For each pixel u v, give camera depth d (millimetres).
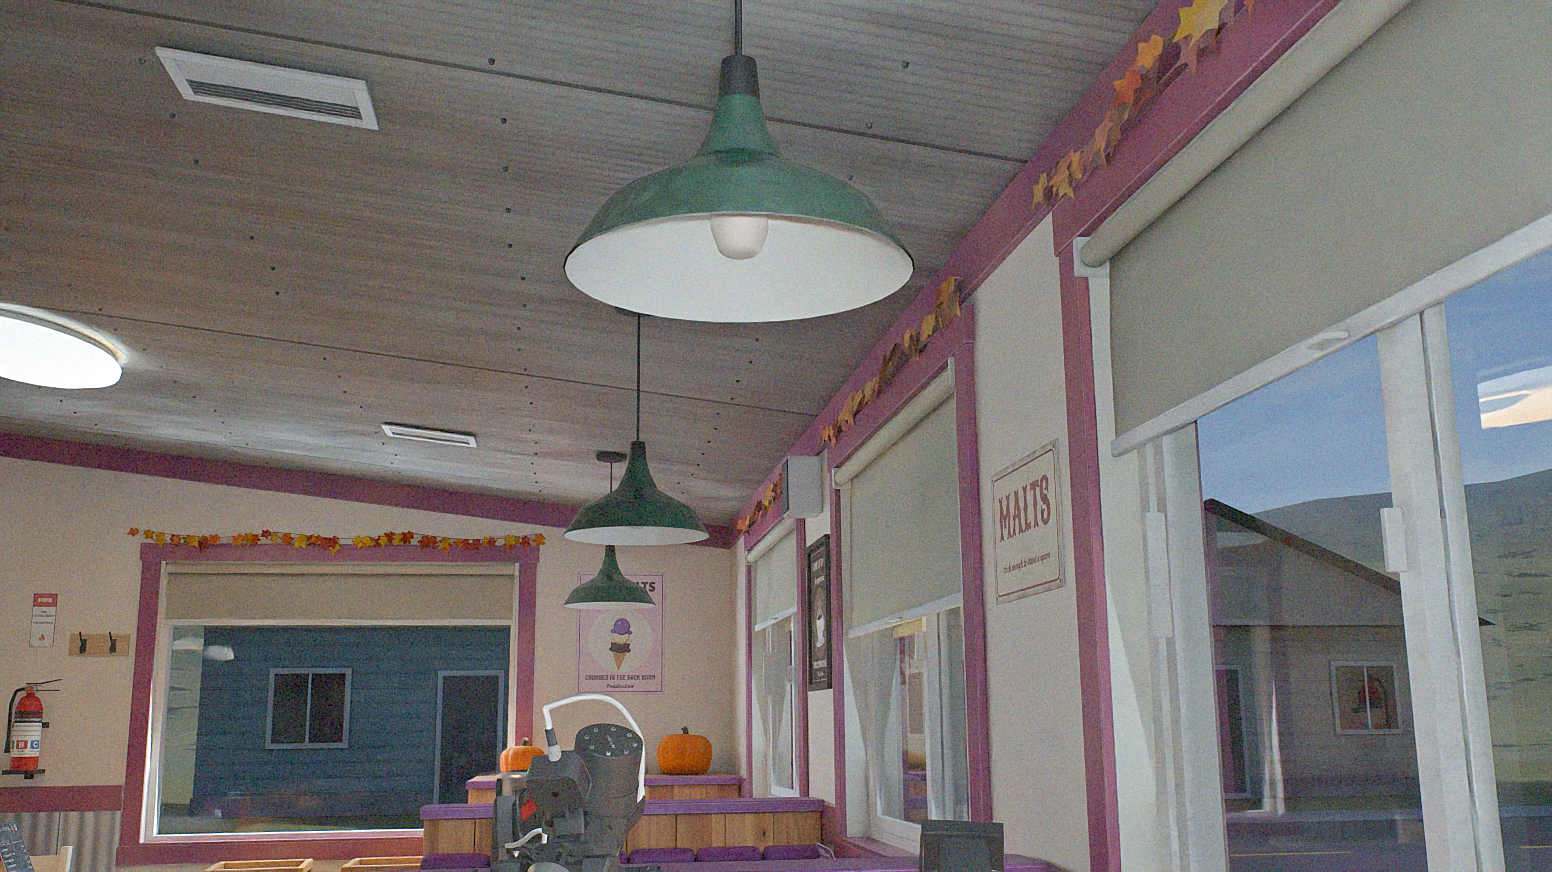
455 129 2552
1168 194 1857
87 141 2797
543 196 2823
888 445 3508
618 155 2589
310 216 3094
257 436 5822
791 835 4171
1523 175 1207
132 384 5043
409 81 2384
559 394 4499
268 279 3597
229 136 2706
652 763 6590
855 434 3801
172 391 5118
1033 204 2298
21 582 6318
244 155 2798
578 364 4103
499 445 5456
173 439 6105
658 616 6725
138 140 2775
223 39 2292
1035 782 2366
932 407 3089
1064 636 2243
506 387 4501
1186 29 1717
